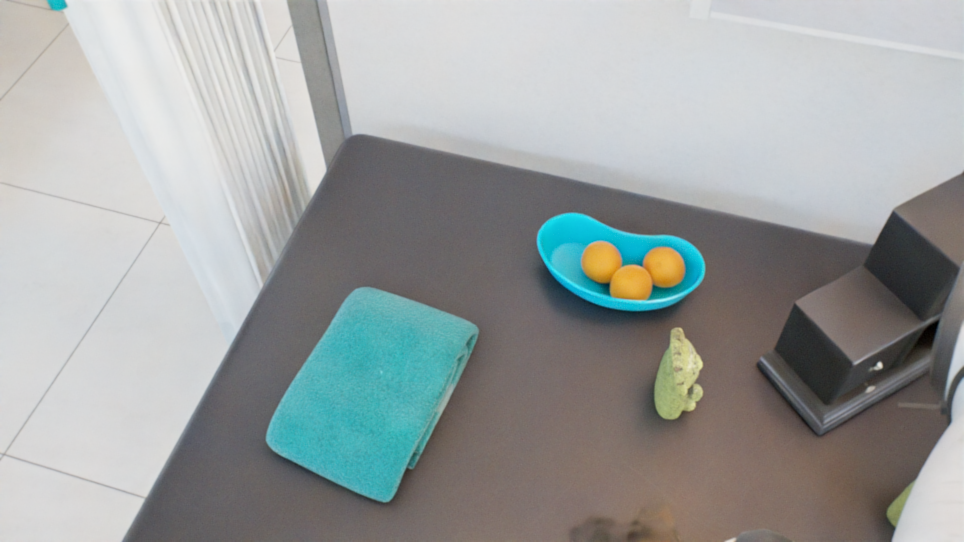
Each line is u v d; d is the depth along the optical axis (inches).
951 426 18.32
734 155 49.54
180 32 41.36
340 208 47.32
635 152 51.66
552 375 41.15
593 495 37.69
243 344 42.45
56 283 78.97
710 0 39.96
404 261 45.18
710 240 45.57
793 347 39.43
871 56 42.14
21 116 91.39
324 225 46.67
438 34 49.15
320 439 37.87
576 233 45.18
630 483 37.99
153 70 41.77
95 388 72.70
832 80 43.81
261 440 39.42
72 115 91.38
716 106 47.22
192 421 40.21
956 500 15.99
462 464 38.61
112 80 42.79
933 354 20.90
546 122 51.93
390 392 38.73
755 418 39.73
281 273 44.90
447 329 40.61
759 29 42.79
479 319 42.97
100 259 80.46
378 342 39.99
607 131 51.02
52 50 97.31
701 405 40.13
